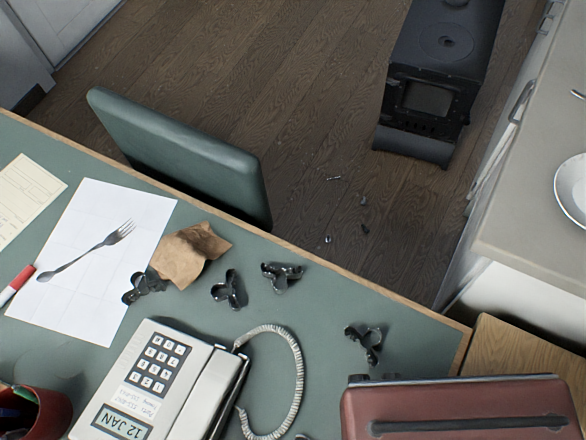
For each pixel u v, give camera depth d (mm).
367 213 1678
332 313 768
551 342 808
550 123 727
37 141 968
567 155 698
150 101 1979
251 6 2220
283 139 1849
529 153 703
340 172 1764
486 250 650
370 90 1942
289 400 710
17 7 1813
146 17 2224
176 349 719
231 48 2098
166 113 1943
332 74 1994
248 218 925
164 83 2022
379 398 552
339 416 696
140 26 2197
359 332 752
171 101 1972
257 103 1942
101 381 738
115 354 756
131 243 847
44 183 916
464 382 561
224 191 866
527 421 495
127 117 816
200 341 733
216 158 766
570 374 706
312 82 1979
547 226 647
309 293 786
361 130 1850
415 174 1742
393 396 552
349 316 765
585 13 832
